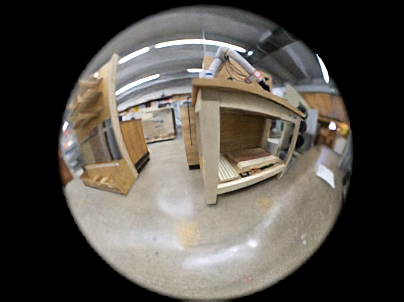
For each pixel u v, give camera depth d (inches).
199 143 36.32
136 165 38.79
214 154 16.48
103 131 21.27
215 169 18.34
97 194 16.37
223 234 15.26
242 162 30.40
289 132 55.69
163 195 28.64
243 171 27.48
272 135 124.66
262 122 39.61
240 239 12.90
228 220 19.25
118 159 28.44
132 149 36.52
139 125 43.81
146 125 101.74
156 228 15.60
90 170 20.26
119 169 27.08
